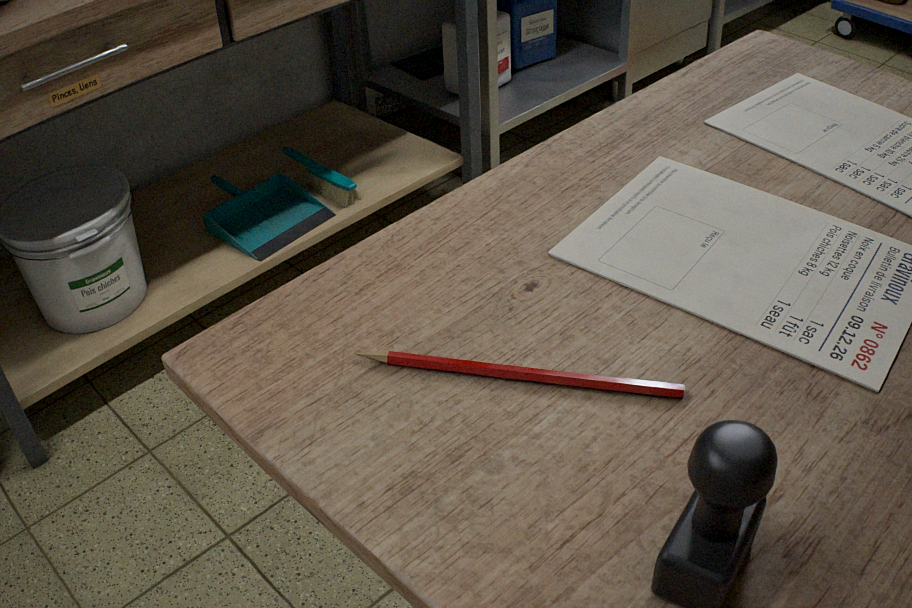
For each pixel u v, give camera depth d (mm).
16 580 1456
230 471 1665
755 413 414
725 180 582
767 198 563
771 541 354
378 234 549
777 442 398
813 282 490
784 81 711
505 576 349
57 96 1384
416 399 432
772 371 436
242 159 2338
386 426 419
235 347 468
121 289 1765
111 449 1716
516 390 435
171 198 2195
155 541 1532
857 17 3542
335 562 1492
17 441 1638
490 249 531
